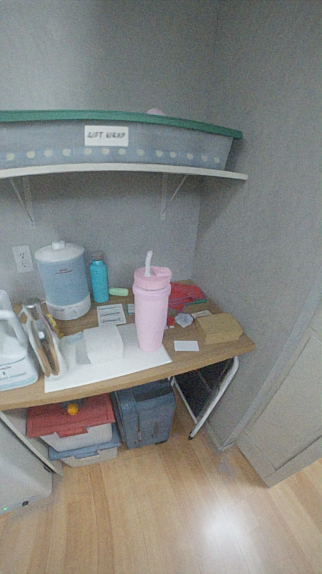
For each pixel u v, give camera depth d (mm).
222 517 742
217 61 612
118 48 533
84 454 777
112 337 633
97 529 695
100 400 771
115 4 486
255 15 458
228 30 541
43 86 523
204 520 734
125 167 506
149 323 591
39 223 746
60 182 703
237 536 691
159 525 717
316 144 395
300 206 481
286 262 557
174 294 960
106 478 882
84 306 791
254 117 541
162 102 669
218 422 1023
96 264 807
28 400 481
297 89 397
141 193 828
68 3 460
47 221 753
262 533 699
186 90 667
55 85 533
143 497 815
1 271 773
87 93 577
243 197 675
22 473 586
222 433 991
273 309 626
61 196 728
